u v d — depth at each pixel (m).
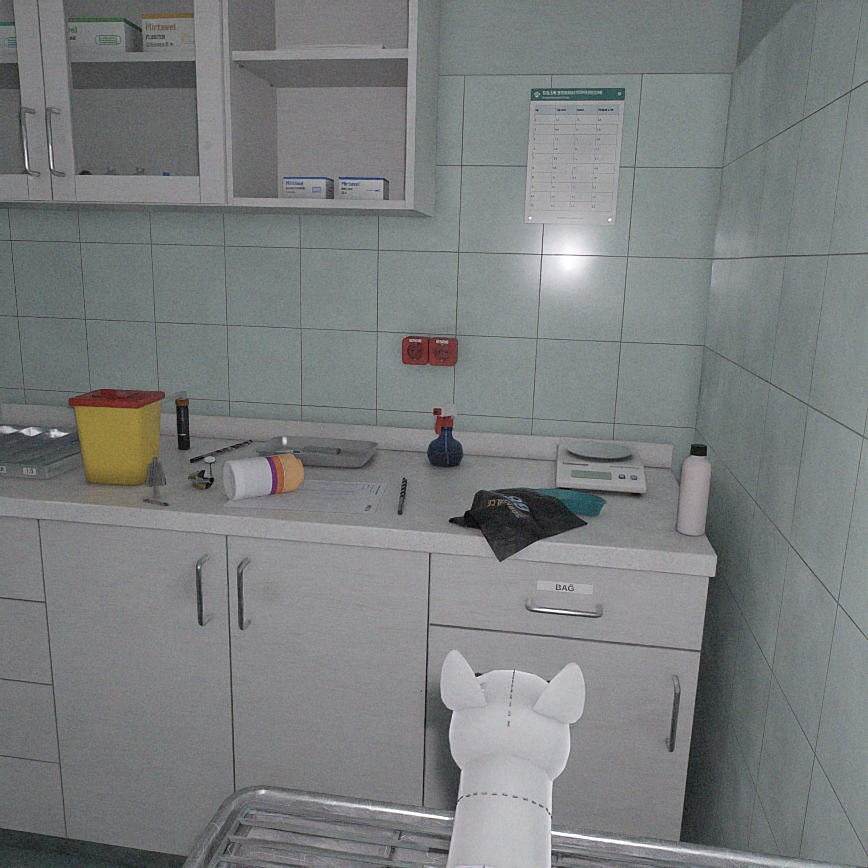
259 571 1.499
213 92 1.585
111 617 1.575
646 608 1.390
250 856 0.740
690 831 1.640
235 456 1.881
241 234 1.949
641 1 1.703
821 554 0.969
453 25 1.774
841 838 0.853
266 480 1.534
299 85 1.814
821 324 1.022
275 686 1.548
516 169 1.811
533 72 1.768
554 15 1.736
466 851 0.486
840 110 1.000
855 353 0.899
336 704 1.534
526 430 1.939
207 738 1.600
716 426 1.632
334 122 1.843
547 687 0.522
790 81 1.238
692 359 1.839
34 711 1.657
